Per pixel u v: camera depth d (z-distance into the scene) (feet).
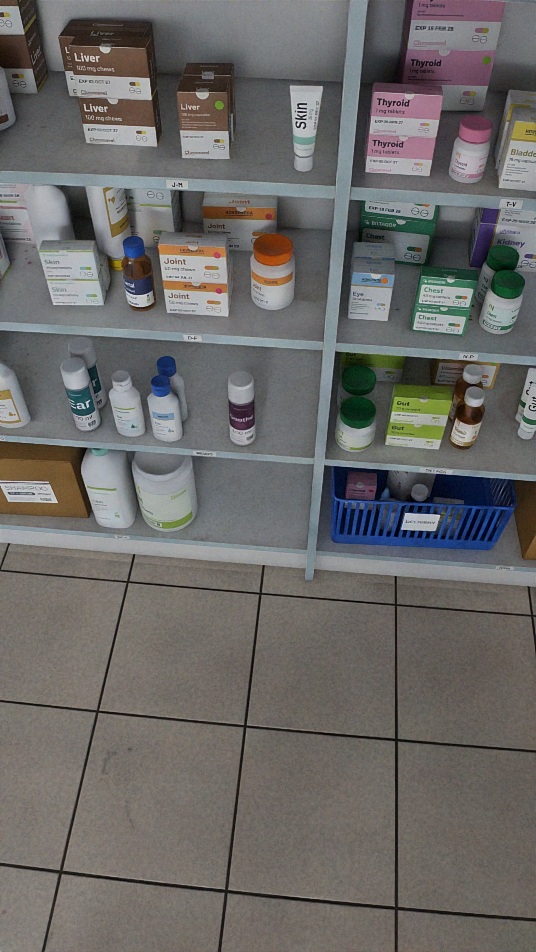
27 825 4.480
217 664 5.133
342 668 5.116
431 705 4.953
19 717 4.894
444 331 3.732
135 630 5.287
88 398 4.360
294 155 3.186
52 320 3.810
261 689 5.023
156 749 4.773
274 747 4.784
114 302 3.896
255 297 3.836
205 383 4.814
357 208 4.170
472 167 2.994
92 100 3.093
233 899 4.240
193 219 4.327
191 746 4.786
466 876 4.311
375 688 5.028
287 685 5.040
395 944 4.102
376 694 5.002
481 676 5.077
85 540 5.587
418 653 5.183
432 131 2.936
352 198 3.075
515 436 4.544
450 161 3.071
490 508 4.791
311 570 5.423
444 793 4.605
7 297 3.925
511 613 5.377
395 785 4.642
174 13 3.441
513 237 3.909
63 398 4.733
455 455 4.452
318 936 4.123
